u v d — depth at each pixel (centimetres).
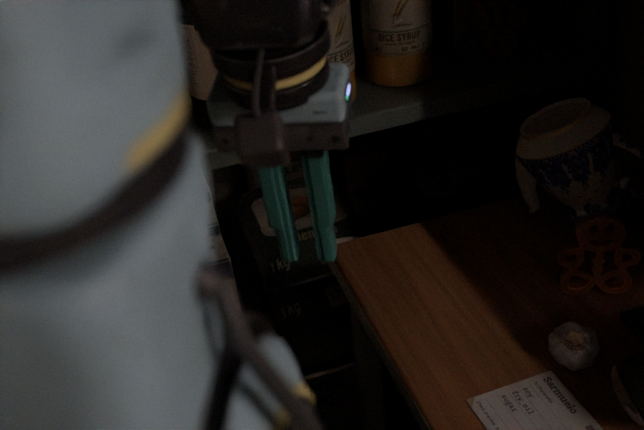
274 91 43.0
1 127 14.4
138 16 17.7
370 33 114.9
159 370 17.8
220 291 20.2
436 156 147.1
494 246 105.2
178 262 18.5
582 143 95.0
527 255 102.9
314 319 131.7
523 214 110.7
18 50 14.0
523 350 88.8
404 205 144.5
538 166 98.0
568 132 95.7
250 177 155.5
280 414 23.2
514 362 87.4
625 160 125.2
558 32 134.6
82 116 15.2
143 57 17.1
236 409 21.6
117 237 17.2
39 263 16.1
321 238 55.5
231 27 42.9
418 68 116.5
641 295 94.4
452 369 87.4
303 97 46.0
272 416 22.9
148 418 17.8
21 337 16.0
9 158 14.6
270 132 40.4
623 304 93.4
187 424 19.4
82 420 17.2
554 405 81.5
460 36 126.4
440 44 130.5
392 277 101.9
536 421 80.0
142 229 17.5
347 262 105.5
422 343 91.3
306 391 26.3
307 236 129.7
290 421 23.4
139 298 16.7
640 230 105.0
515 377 85.5
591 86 120.4
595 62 118.4
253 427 21.8
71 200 15.4
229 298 20.2
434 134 157.6
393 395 164.2
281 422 22.9
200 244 19.7
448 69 121.9
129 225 17.6
